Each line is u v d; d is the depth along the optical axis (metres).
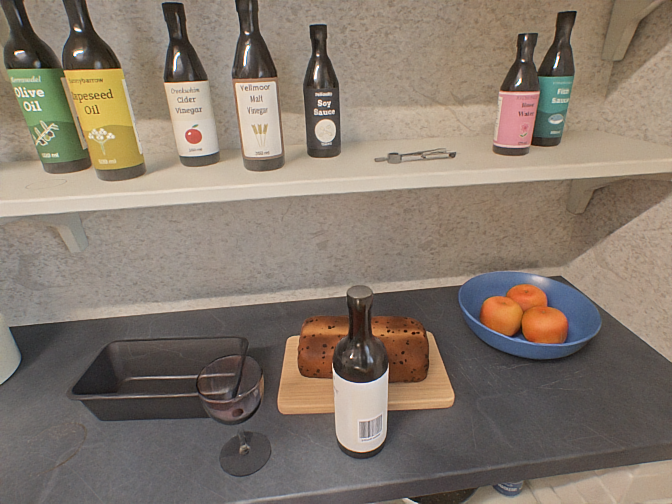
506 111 0.588
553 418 0.577
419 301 0.865
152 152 0.714
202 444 0.555
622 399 0.605
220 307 0.866
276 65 0.678
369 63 0.695
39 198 0.487
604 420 0.571
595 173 0.567
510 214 0.863
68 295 0.814
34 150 0.687
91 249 0.778
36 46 0.533
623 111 0.734
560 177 0.563
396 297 0.882
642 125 0.697
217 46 0.654
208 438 0.563
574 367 0.669
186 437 0.566
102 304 0.833
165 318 0.833
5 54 0.527
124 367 0.667
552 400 0.607
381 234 0.845
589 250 0.852
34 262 0.774
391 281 0.899
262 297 0.875
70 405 0.625
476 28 0.692
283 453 0.539
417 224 0.845
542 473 0.530
